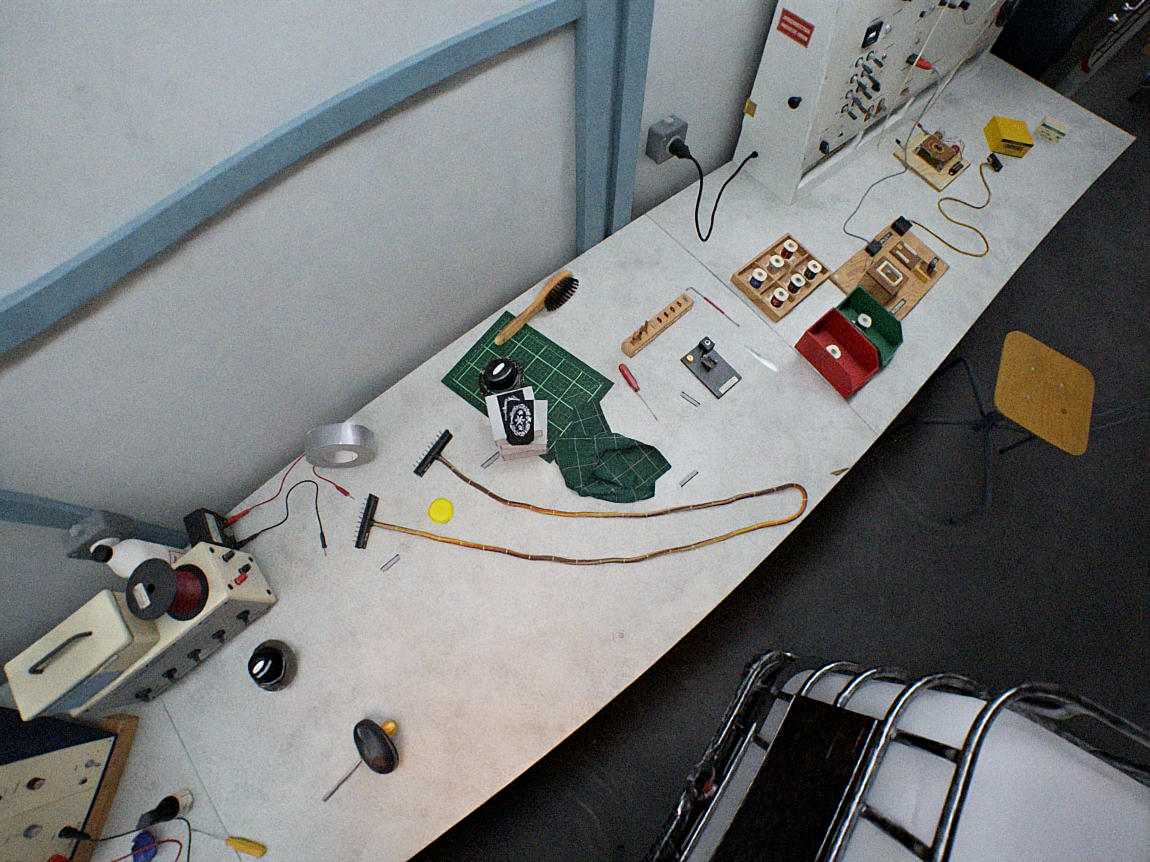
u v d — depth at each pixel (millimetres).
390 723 851
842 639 1748
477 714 883
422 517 1012
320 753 848
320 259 768
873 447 2010
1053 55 1610
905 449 2005
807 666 1419
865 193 1319
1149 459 1979
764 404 1096
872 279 1141
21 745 702
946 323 1175
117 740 811
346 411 1122
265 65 496
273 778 828
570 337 1152
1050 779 621
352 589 960
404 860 785
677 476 1041
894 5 940
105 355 606
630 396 1102
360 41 546
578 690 899
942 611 1770
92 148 441
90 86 409
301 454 1117
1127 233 2469
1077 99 2895
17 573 748
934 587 1804
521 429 960
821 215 1289
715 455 1056
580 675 909
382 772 797
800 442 1065
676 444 1065
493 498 1018
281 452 1058
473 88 711
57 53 382
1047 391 1454
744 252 1238
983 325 2228
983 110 1493
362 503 1021
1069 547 1842
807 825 837
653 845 1503
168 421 768
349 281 847
